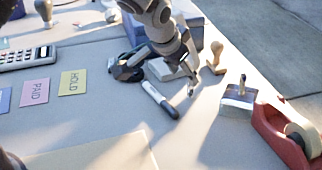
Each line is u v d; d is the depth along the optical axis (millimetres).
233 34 2515
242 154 525
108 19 985
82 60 807
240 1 3107
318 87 1886
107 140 567
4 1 243
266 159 513
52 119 621
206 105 636
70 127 600
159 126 591
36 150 553
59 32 955
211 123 591
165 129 584
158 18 398
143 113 624
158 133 576
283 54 2226
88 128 595
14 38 938
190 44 686
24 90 704
